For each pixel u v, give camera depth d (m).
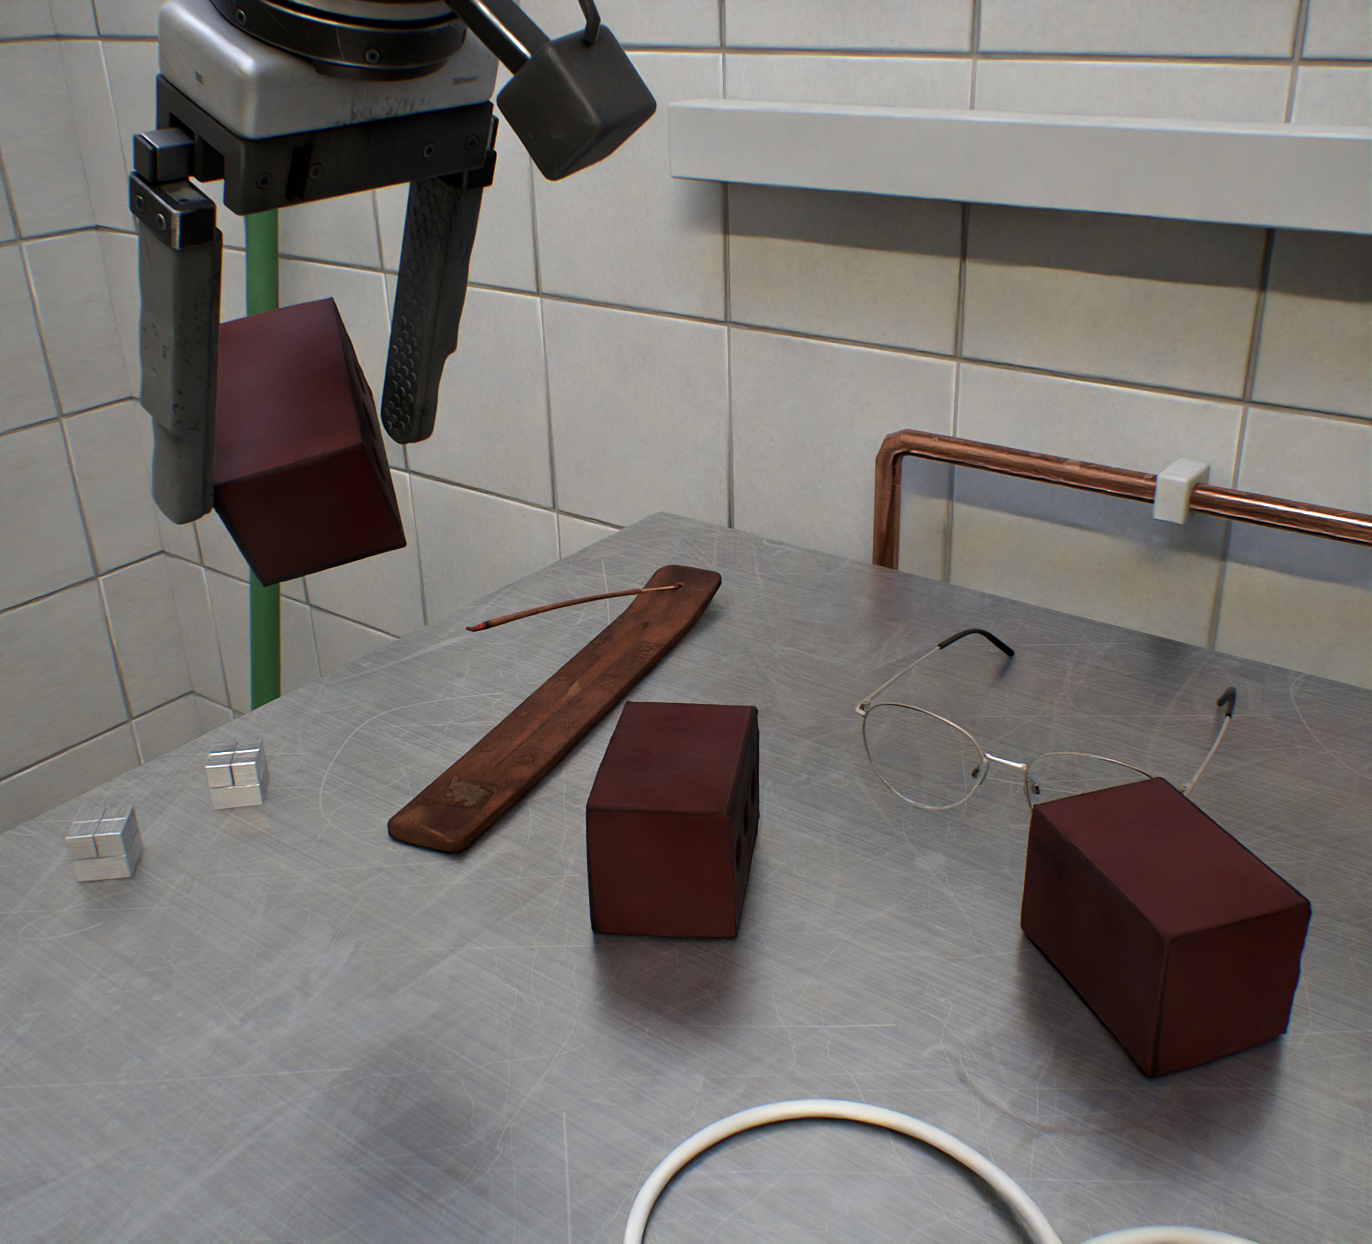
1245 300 0.661
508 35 0.326
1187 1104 0.412
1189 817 0.453
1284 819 0.541
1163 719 0.612
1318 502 0.674
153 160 0.354
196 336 0.383
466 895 0.514
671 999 0.460
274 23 0.336
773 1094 0.421
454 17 0.354
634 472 0.941
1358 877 0.507
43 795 1.322
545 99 0.318
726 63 0.785
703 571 0.739
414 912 0.506
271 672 1.113
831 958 0.476
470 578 1.088
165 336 0.382
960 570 0.812
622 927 0.488
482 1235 0.378
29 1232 0.384
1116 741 0.597
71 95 1.178
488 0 0.329
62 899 0.519
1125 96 0.660
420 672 0.674
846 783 0.574
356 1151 0.406
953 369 0.768
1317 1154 0.394
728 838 0.467
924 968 0.470
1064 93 0.677
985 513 0.788
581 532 0.994
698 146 0.773
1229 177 0.611
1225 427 0.688
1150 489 0.688
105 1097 0.428
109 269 1.239
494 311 0.966
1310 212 0.597
